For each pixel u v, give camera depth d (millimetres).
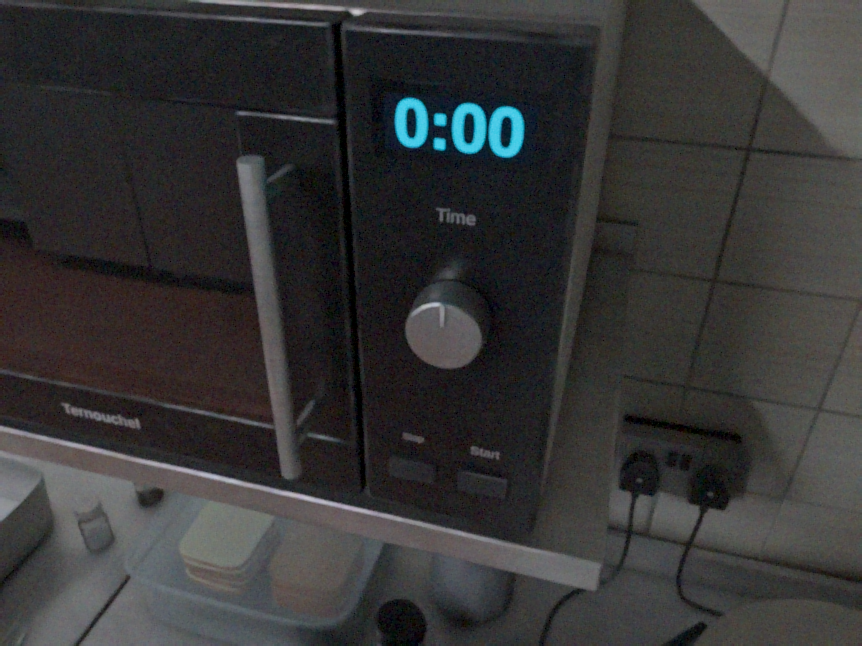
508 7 326
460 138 315
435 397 399
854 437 849
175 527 1090
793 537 953
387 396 409
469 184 326
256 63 323
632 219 782
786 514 936
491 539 453
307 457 455
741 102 690
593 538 454
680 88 699
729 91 688
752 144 708
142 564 1031
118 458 515
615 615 969
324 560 955
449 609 953
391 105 315
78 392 484
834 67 654
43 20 342
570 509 475
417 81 307
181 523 1096
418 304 347
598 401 573
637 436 885
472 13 318
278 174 334
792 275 766
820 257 748
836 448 864
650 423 906
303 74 320
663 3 664
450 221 339
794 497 918
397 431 421
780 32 651
